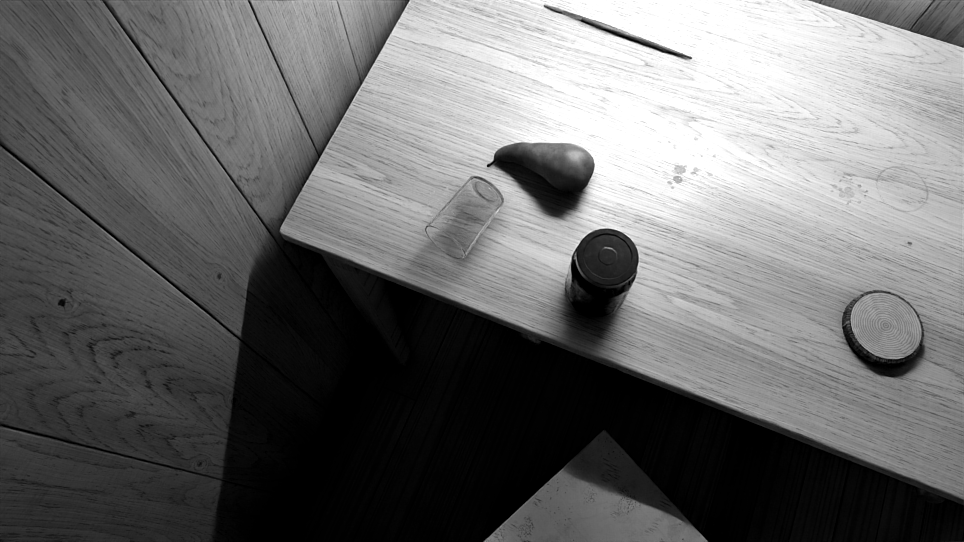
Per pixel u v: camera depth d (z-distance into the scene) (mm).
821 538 1453
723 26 1008
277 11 772
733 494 1484
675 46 995
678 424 1537
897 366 828
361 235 891
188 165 720
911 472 785
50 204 566
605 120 952
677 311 854
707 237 889
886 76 976
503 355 1595
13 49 484
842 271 872
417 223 897
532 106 960
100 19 546
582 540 876
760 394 817
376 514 1473
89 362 684
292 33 817
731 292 862
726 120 951
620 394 1562
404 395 1563
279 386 1175
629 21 1012
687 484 1492
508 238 889
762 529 1459
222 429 1025
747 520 1466
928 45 995
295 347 1180
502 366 1586
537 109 958
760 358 832
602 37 1001
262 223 921
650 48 994
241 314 951
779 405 812
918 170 923
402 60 988
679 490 1488
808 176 920
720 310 854
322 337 1288
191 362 870
